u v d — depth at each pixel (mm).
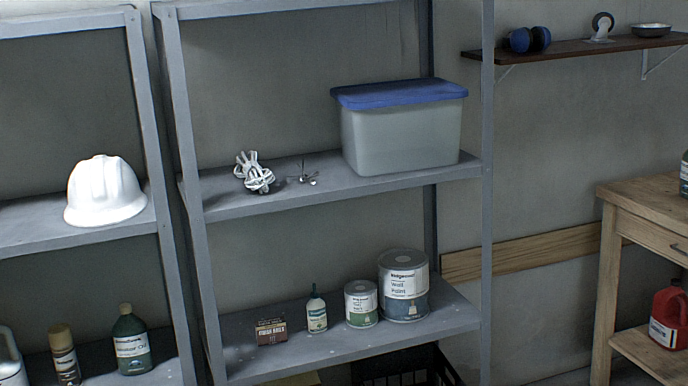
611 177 2734
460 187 2515
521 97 2486
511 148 2537
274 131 2222
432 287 2437
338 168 2086
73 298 2168
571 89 2547
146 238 2189
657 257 2953
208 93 2116
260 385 2154
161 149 2120
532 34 2232
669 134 2769
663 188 2511
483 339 2218
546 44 2197
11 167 1991
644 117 2700
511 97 2472
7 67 1908
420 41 2289
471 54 2283
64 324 1940
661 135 2756
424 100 1924
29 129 1977
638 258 2917
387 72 2288
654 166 2793
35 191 2034
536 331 2847
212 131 2156
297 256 2382
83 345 2201
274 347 2123
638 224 2455
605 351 2767
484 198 2056
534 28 2216
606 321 2718
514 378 2887
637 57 2603
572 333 2919
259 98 2173
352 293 2174
